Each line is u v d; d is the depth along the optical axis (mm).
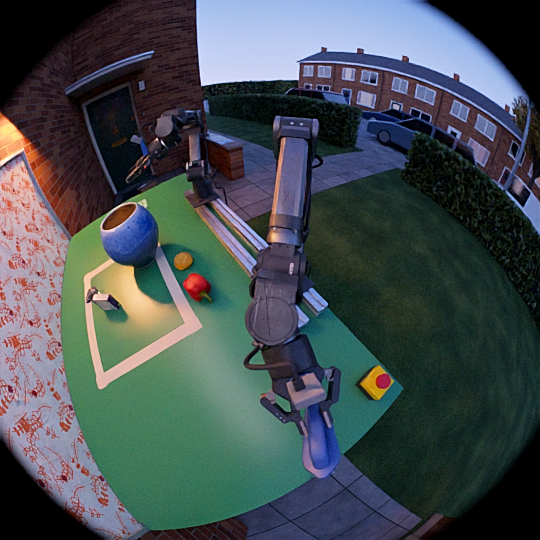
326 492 641
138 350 480
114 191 2782
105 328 511
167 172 3135
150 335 513
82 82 658
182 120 444
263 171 2904
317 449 191
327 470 174
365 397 407
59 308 524
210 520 175
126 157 2543
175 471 275
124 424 334
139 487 206
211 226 742
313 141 302
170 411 385
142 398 395
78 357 429
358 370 455
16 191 264
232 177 2680
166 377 442
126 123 2080
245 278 640
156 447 312
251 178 2753
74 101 907
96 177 1905
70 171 1051
